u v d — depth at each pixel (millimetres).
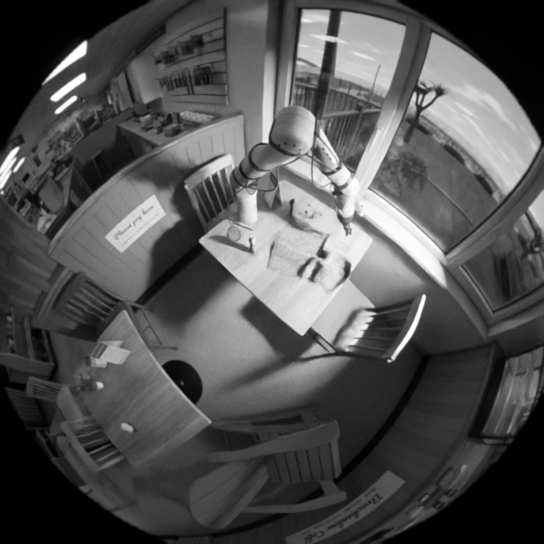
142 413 501
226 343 1364
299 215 1003
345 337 996
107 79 1229
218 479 407
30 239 306
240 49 493
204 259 1675
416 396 997
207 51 539
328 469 623
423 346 1264
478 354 638
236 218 972
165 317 1410
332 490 449
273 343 1387
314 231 955
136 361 613
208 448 928
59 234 479
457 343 878
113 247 876
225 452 557
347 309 1072
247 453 565
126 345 637
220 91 849
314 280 816
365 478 575
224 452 557
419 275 917
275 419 1039
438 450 345
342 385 1241
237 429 911
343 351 945
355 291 1126
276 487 751
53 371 787
